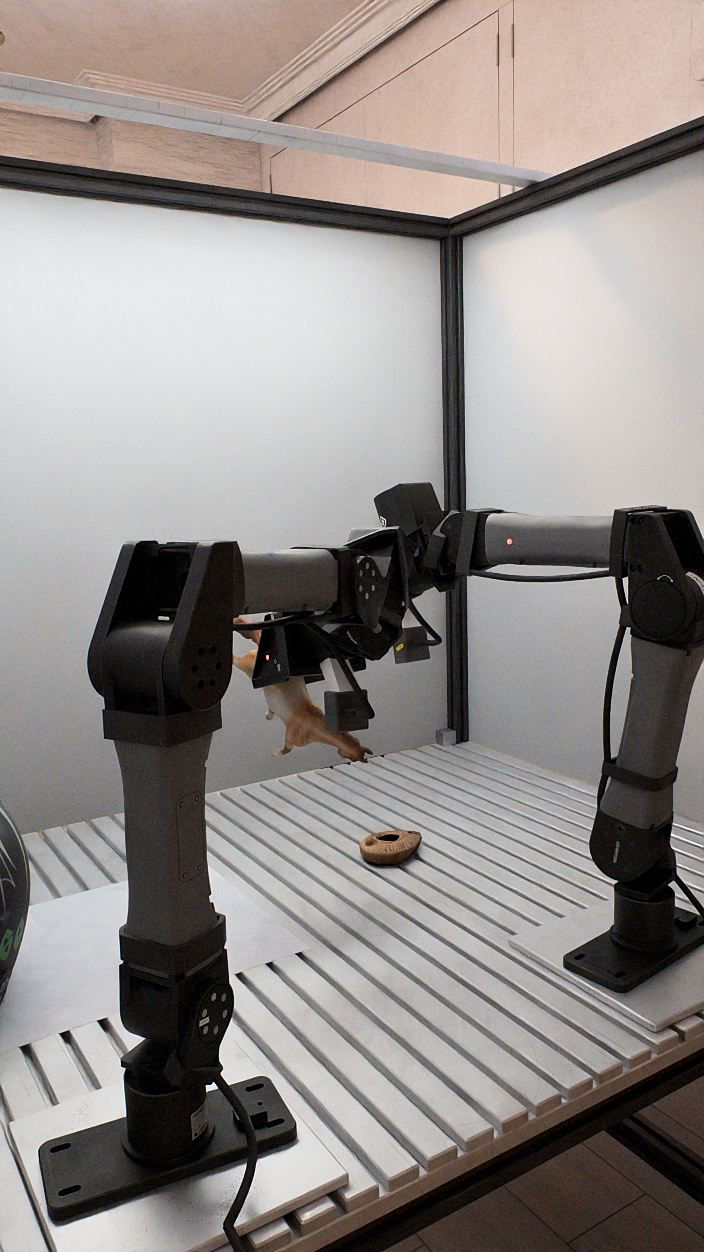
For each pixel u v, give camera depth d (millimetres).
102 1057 852
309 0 2664
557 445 1516
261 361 1513
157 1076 690
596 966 941
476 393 1671
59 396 1354
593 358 1430
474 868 1233
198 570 656
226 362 1482
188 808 677
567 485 1508
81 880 1243
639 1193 1636
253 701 1583
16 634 1364
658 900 967
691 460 1301
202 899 697
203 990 690
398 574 946
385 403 1647
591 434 1452
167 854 670
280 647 991
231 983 970
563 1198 1631
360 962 1003
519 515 1017
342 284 1573
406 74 2755
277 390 1534
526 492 1591
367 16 2722
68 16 2708
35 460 1348
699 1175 1380
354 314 1592
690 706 1351
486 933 1056
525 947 1004
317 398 1575
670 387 1317
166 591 714
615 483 1422
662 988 916
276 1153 710
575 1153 1737
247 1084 777
